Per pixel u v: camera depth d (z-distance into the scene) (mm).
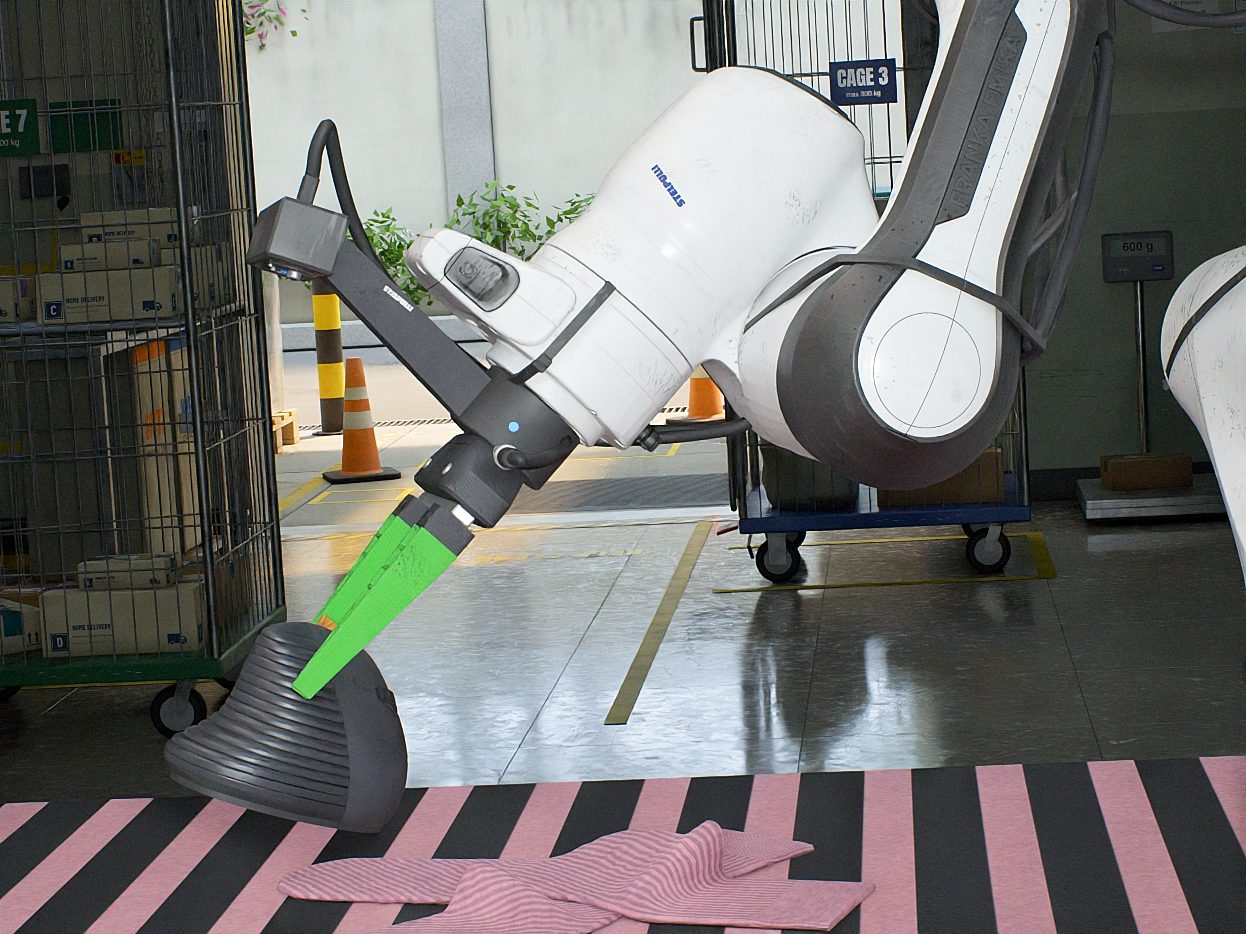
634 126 18637
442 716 6730
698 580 8457
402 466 11725
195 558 7096
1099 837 1883
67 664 6569
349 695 1312
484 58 18608
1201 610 7508
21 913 1852
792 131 1317
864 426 1252
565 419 1330
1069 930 1679
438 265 1297
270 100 18818
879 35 18436
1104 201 9558
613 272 1304
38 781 6292
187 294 6439
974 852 1864
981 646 7196
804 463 8299
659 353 1310
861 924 1716
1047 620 7494
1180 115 9504
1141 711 6344
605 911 1760
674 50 18558
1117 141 9531
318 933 1766
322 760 1288
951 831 1921
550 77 18646
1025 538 8886
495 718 6673
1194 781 2018
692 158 1312
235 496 6797
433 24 18670
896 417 1249
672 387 1329
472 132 18670
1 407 9959
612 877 1818
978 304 1262
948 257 1260
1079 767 2080
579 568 8812
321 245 1256
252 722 1284
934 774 2085
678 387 1337
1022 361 1301
